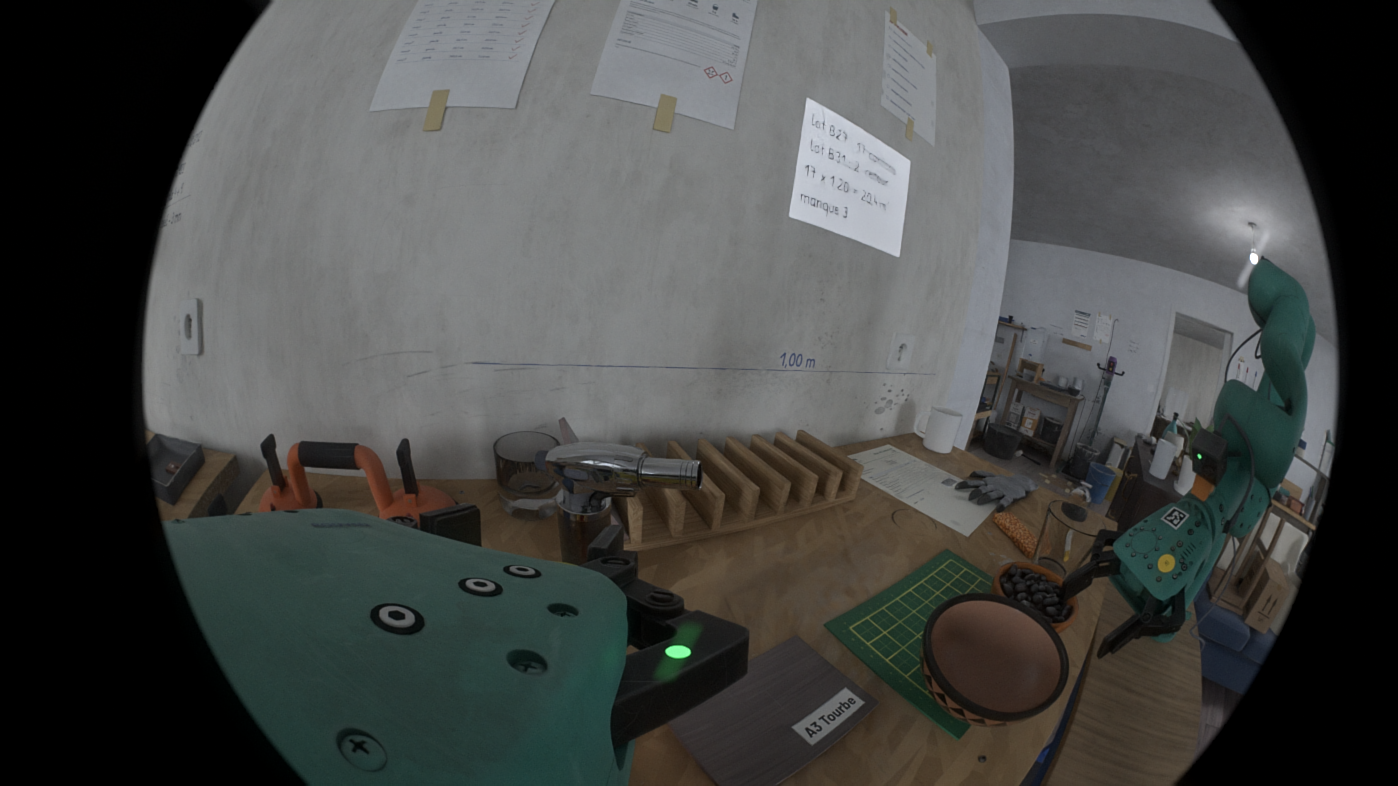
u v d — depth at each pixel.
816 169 0.559
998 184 0.913
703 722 0.180
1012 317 3.688
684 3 0.360
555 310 0.423
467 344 0.373
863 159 0.604
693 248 0.495
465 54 0.250
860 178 0.612
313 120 0.150
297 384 0.235
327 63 0.120
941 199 0.758
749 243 0.537
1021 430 3.429
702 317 0.531
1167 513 0.172
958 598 0.254
